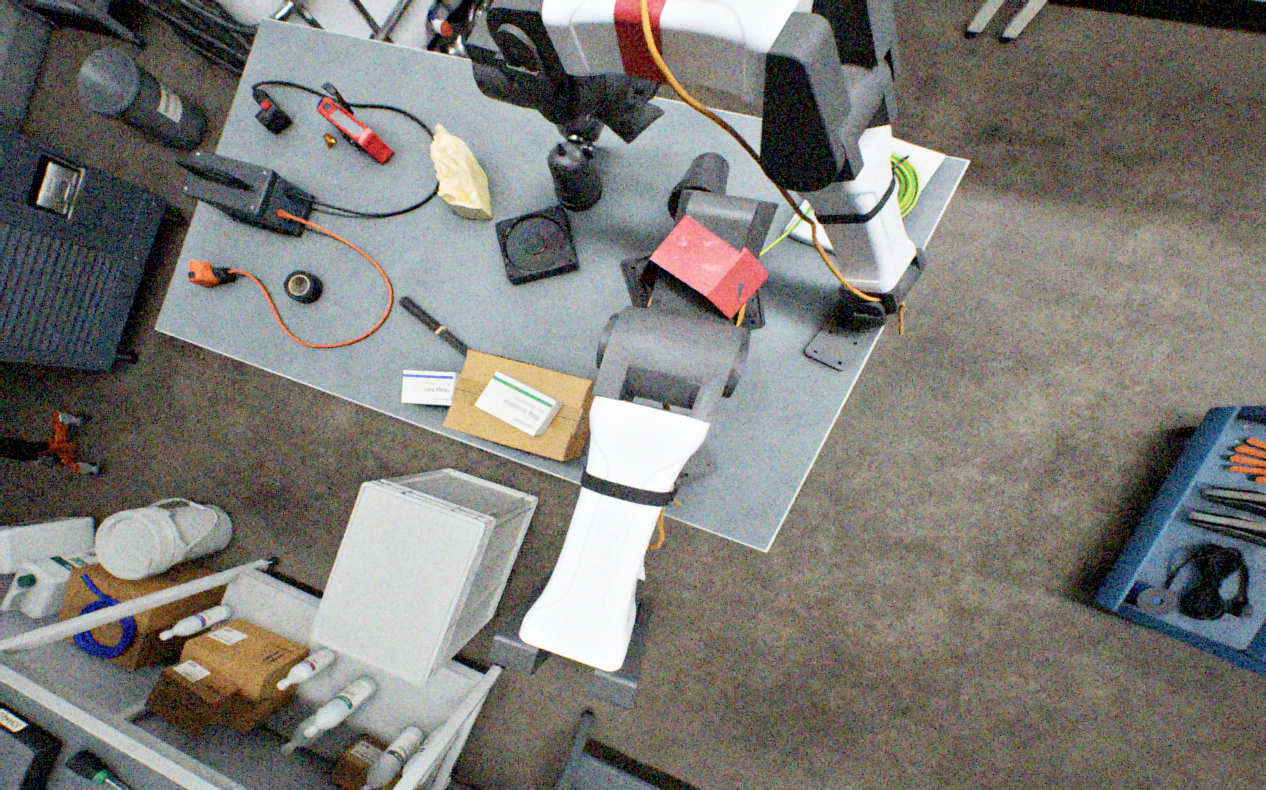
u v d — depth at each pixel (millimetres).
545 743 1538
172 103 1605
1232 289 1164
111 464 1863
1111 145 1205
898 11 1292
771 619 1392
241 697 1365
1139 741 1222
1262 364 1156
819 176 317
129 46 1800
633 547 224
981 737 1293
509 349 707
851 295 503
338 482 1666
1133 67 1192
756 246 238
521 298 702
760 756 1407
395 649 1160
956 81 1269
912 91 1290
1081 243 1222
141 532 1538
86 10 1615
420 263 733
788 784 1394
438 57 719
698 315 246
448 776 1465
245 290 796
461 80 713
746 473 645
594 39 301
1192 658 1196
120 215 1559
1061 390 1238
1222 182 1163
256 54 781
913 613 1318
